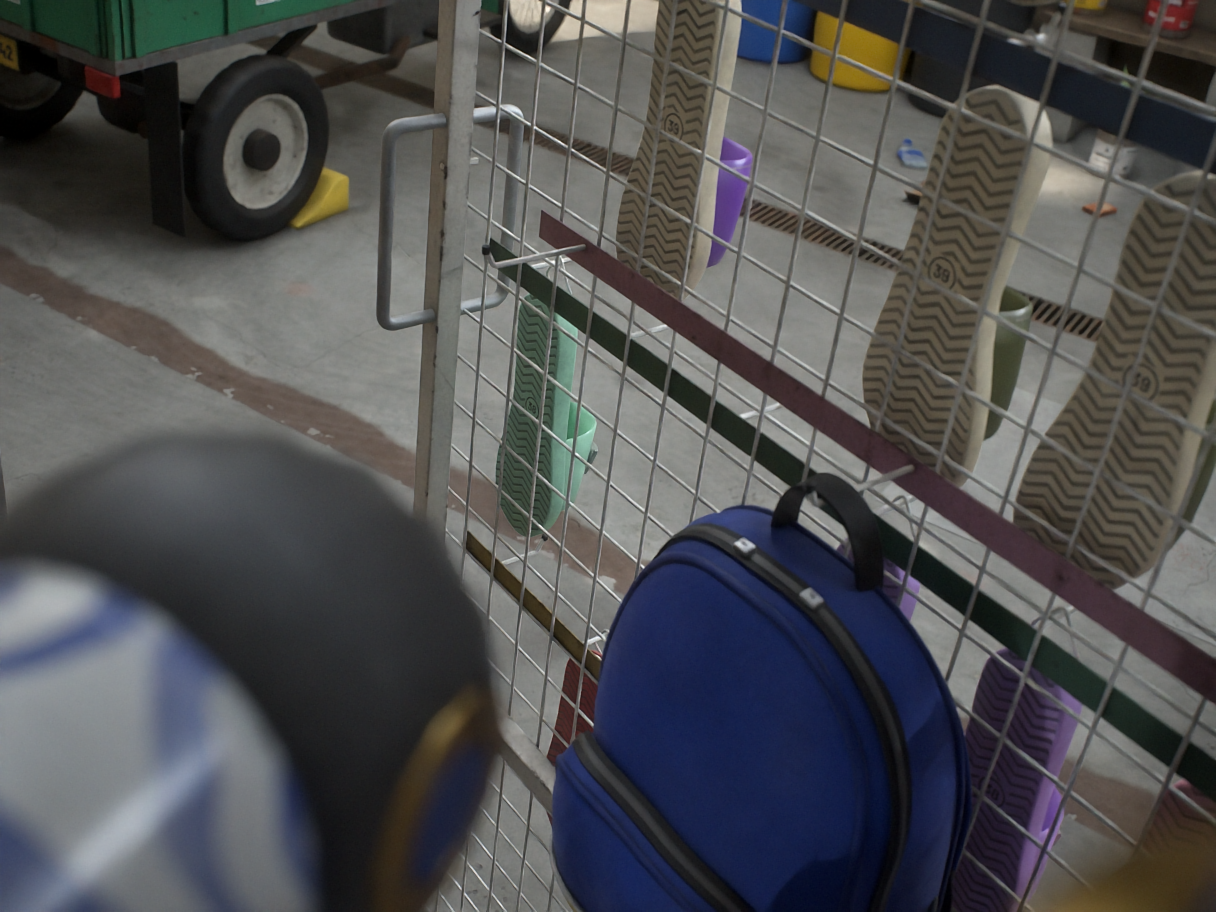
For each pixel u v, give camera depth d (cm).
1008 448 318.9
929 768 80.6
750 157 103.8
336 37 446.9
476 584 257.5
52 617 18.9
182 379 305.9
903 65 530.0
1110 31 479.3
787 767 80.3
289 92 354.3
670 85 100.3
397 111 458.5
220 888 18.1
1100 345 77.0
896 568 94.1
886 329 89.3
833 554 85.2
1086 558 81.4
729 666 83.0
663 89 97.1
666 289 106.7
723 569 84.4
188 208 379.3
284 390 306.7
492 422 304.8
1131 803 228.3
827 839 80.1
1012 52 74.6
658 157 103.3
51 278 337.9
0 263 341.5
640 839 86.6
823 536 282.2
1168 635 74.6
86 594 19.5
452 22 111.5
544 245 383.9
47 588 19.5
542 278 116.0
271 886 19.0
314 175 373.5
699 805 85.1
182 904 17.5
